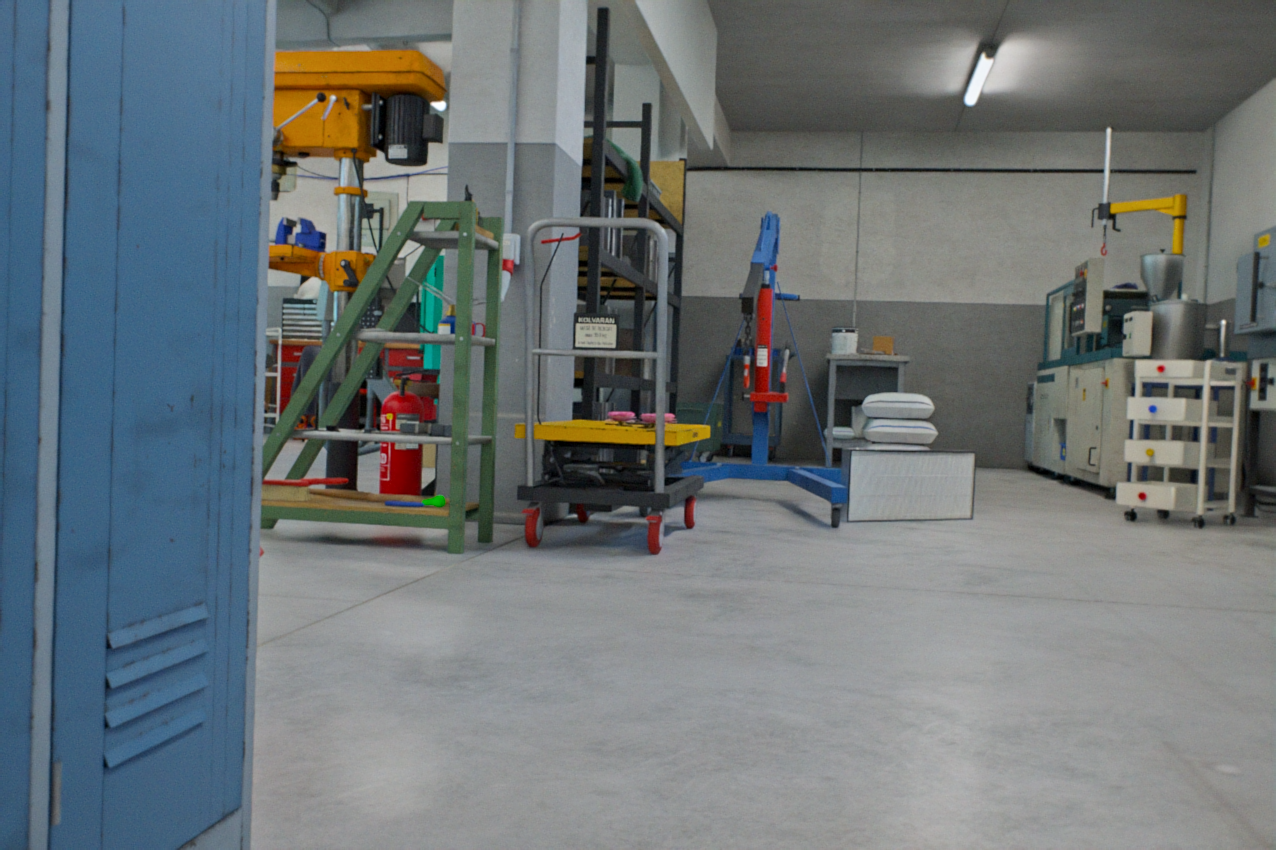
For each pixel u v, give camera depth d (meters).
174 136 0.957
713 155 9.831
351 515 3.528
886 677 2.109
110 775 0.909
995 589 3.199
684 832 1.317
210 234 1.017
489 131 4.290
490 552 3.541
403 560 3.307
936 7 6.888
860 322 10.115
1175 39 7.300
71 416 0.844
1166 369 5.235
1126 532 4.905
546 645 2.266
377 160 10.817
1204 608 3.022
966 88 8.599
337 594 2.729
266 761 1.507
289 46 7.951
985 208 9.922
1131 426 6.598
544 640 2.311
